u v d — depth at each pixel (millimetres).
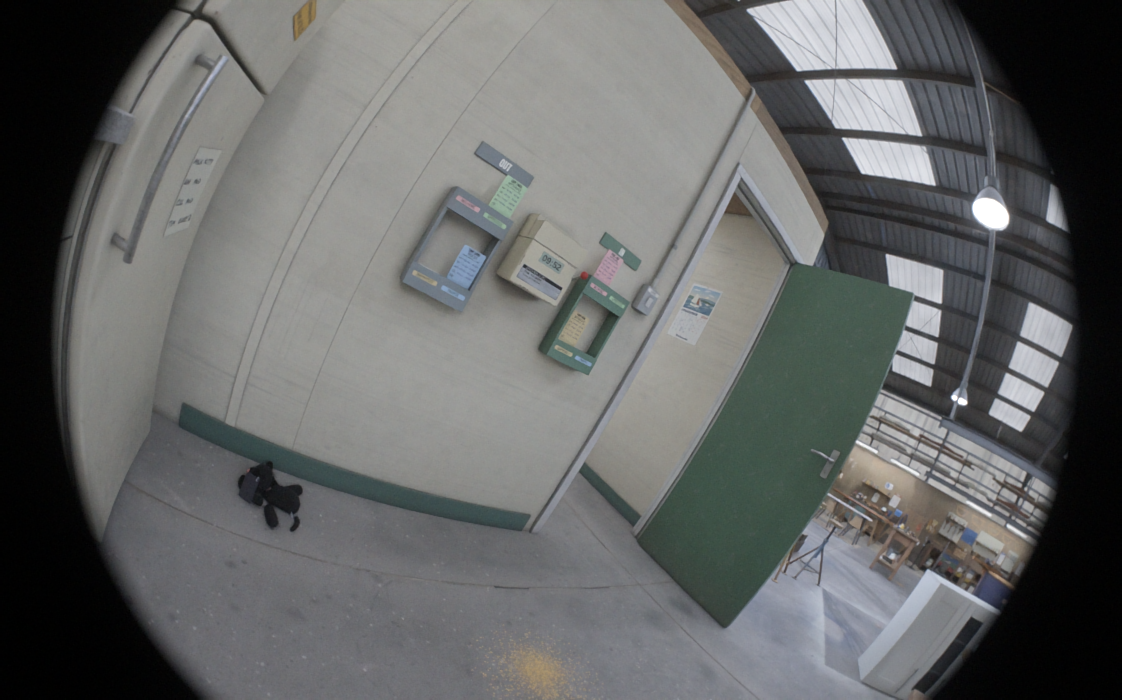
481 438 1538
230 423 1017
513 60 1140
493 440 1568
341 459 1272
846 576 3580
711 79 1544
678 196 1649
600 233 1519
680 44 1409
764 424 2023
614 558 1962
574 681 949
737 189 1895
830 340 1893
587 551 1906
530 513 1793
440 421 1429
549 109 1262
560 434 1726
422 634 878
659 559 2123
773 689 1142
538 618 1211
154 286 550
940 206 4623
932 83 2355
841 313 1890
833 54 3230
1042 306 3341
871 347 1682
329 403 1200
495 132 1205
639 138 1468
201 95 322
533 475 1726
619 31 1268
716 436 2230
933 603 1191
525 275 1281
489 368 1465
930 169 3976
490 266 1349
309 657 578
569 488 2671
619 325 1700
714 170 1677
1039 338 3839
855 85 3501
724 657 1346
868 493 10107
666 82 1441
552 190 1370
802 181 2096
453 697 703
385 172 1081
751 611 1920
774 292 2336
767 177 1914
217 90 425
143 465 641
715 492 2070
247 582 650
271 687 422
